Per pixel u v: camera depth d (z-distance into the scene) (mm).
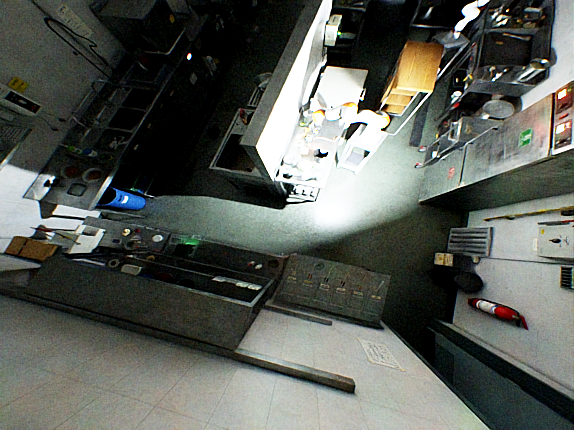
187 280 1433
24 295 1101
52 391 631
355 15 3566
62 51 2178
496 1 2777
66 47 2197
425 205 2954
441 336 2271
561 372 1432
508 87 2487
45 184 2387
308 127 2433
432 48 2477
